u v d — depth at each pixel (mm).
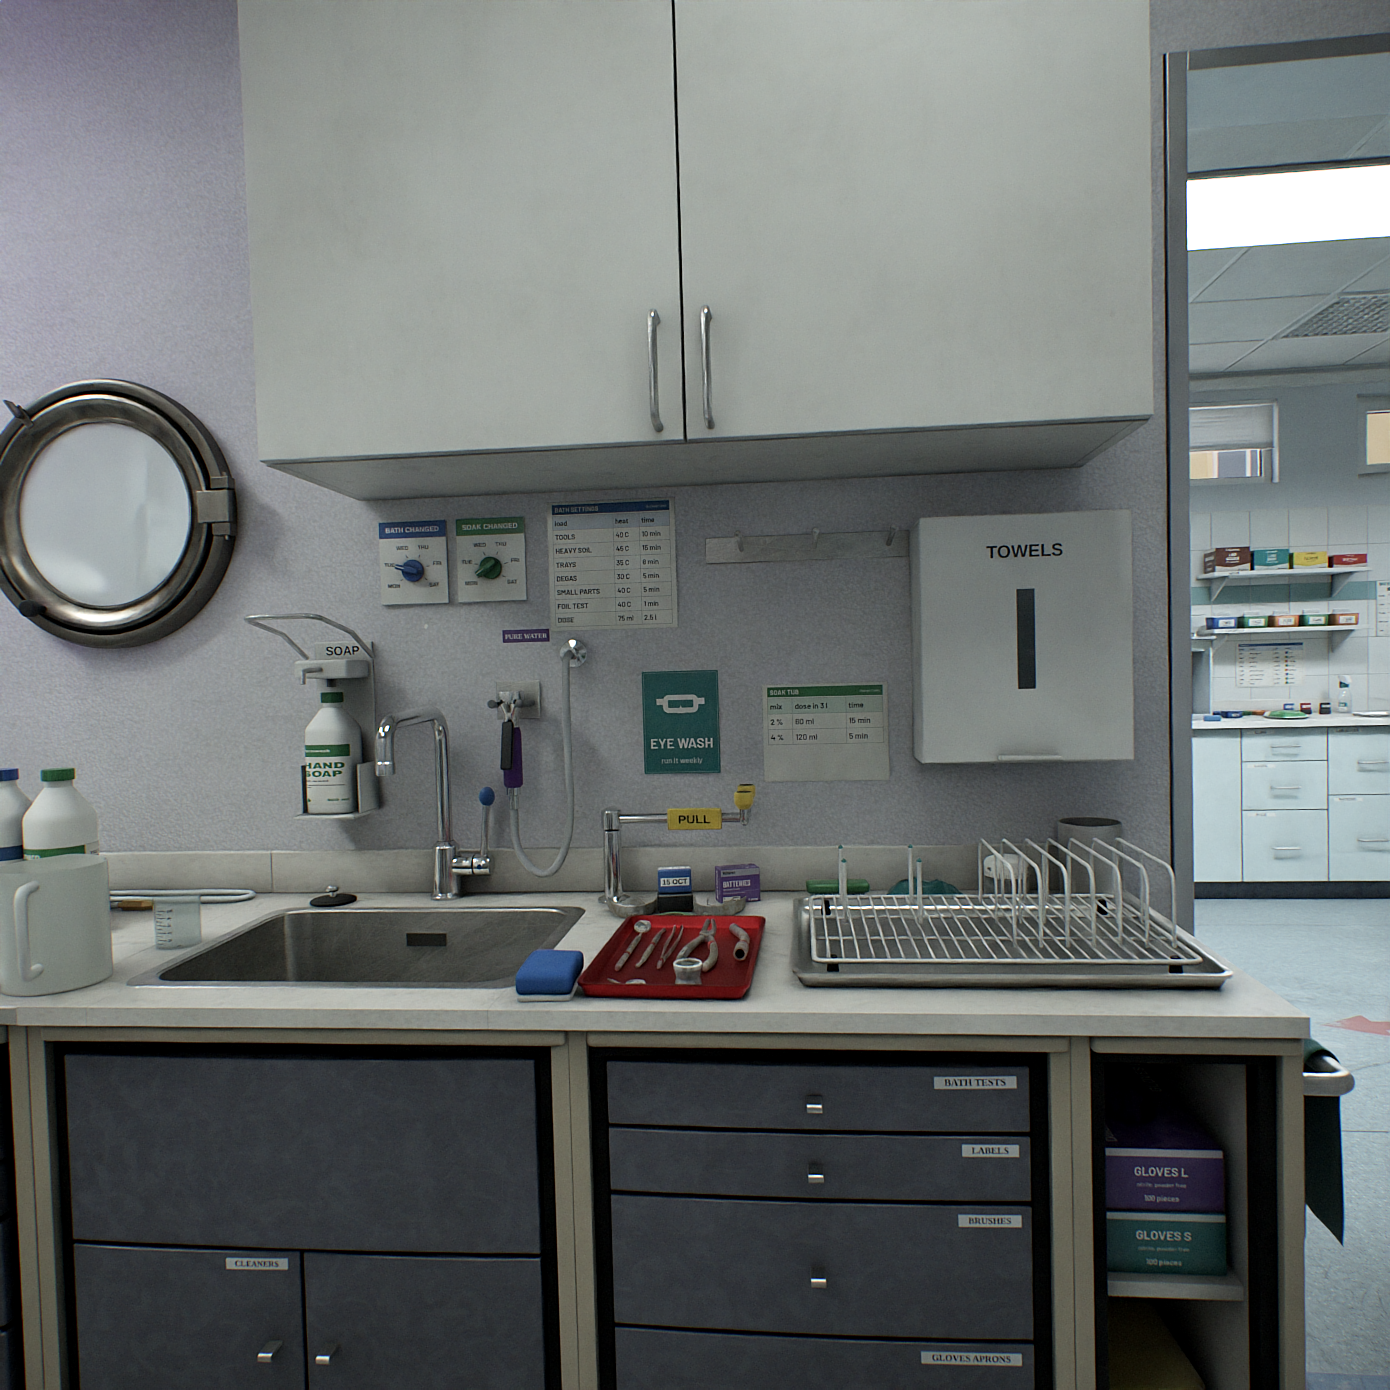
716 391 1191
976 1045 962
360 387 1236
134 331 1578
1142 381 1142
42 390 1598
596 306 1202
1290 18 1389
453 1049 1037
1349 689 5324
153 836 1608
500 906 1439
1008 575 1335
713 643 1504
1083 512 1322
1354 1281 1938
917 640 1391
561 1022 998
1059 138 1141
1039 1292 985
